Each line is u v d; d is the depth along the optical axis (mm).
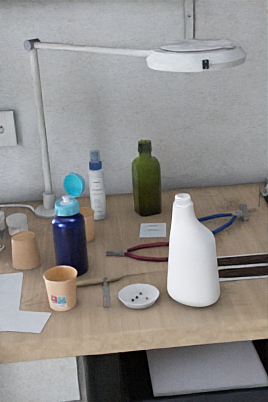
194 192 1673
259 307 1139
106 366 1885
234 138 1669
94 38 1551
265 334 1114
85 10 1527
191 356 1406
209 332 1103
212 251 1117
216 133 1660
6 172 1653
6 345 1080
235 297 1174
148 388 1331
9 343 1080
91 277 1275
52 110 1605
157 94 1612
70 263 1261
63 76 1577
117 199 1657
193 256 1107
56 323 1127
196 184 1706
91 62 1571
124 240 1425
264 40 1586
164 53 1132
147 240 1418
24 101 1592
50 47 1413
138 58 1576
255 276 1240
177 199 1115
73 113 1612
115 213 1571
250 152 1686
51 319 1140
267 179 1609
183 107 1629
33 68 1468
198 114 1639
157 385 1322
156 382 1331
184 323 1104
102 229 1487
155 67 1144
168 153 1669
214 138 1665
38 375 1166
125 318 1129
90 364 1612
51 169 1659
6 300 1209
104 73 1583
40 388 1176
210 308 1144
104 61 1573
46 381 1171
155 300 1164
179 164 1682
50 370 1164
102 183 1511
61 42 1549
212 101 1630
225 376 1337
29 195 1680
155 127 1642
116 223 1514
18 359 1092
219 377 1335
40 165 1653
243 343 1441
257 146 1682
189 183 1703
